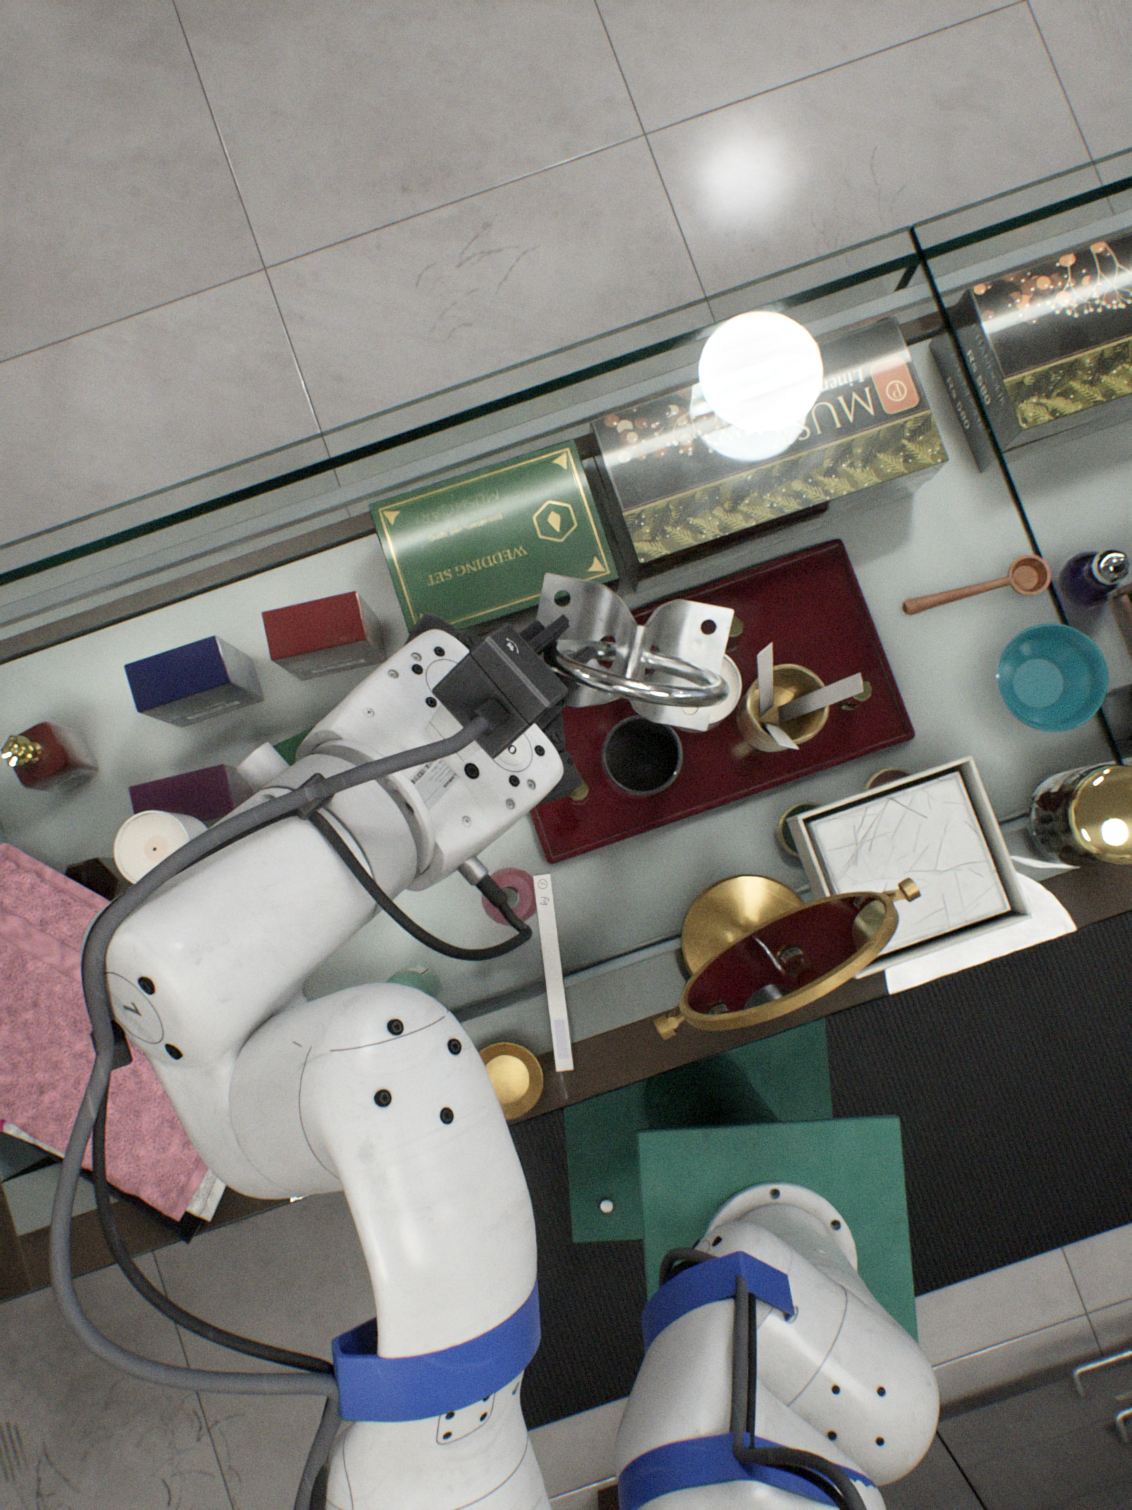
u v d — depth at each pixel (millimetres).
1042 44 1962
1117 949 1850
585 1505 1820
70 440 1969
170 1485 1843
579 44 1988
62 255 1992
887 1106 1844
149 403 1969
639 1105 1844
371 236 1977
